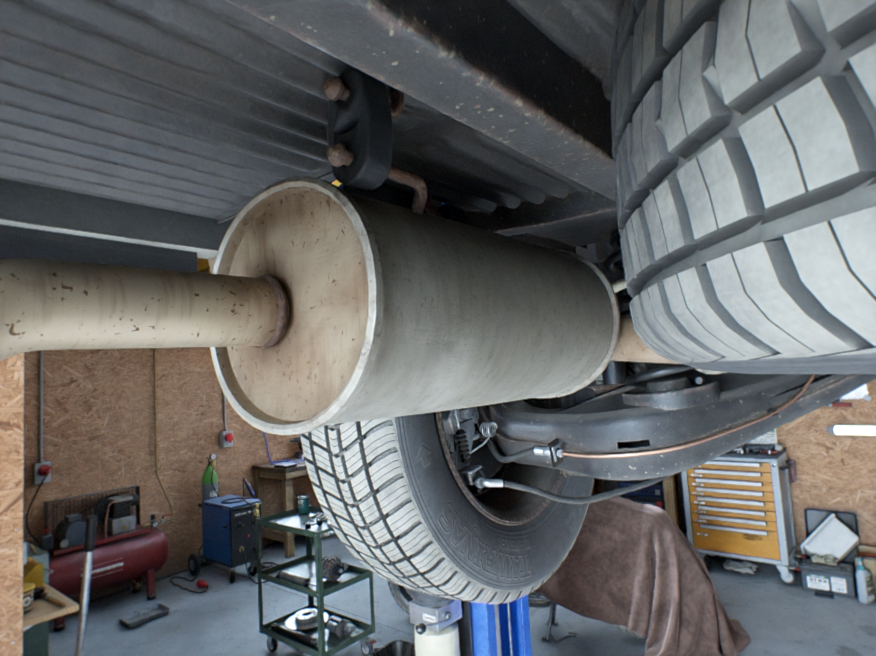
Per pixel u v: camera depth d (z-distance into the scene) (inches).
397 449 27.26
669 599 126.54
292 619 144.79
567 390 25.68
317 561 126.50
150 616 163.31
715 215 7.17
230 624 158.39
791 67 5.90
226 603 174.03
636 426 31.63
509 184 25.30
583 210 26.94
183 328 13.88
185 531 208.45
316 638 131.29
